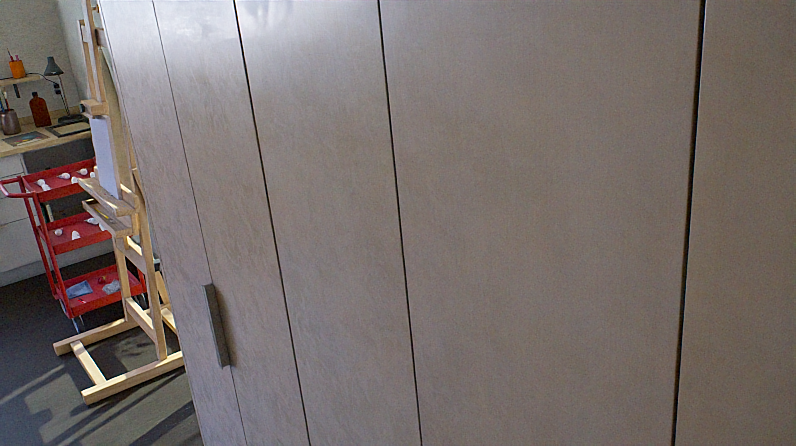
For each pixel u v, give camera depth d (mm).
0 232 4228
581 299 654
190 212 1517
